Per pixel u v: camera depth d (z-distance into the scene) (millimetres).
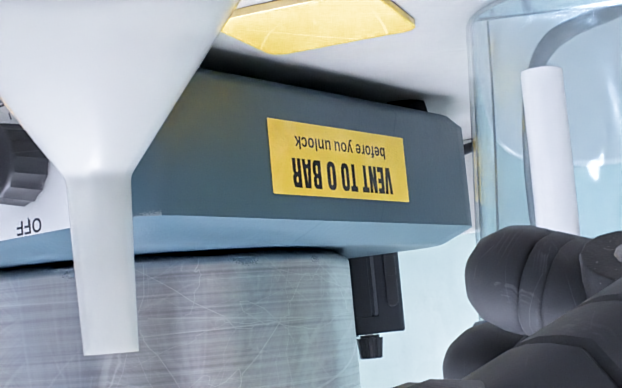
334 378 487
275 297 464
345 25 397
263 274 461
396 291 647
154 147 382
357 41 435
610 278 177
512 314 192
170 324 440
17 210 401
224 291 450
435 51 463
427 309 736
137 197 377
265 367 455
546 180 314
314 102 461
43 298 440
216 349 445
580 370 106
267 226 429
